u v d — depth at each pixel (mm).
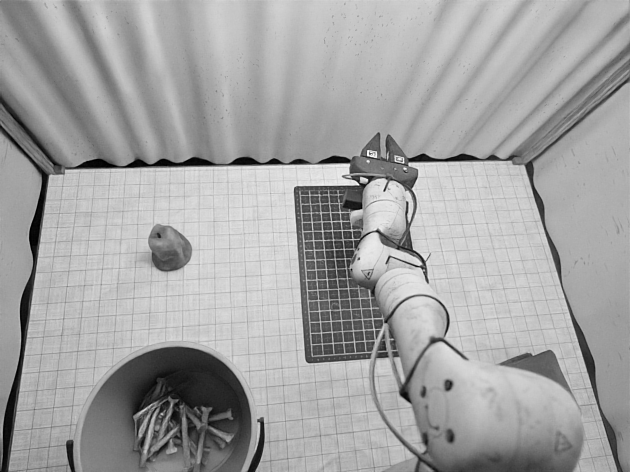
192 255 1029
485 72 911
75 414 878
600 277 1003
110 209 1045
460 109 1027
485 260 1122
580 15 786
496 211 1180
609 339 1005
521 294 1099
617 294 964
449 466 314
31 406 874
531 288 1109
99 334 939
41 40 714
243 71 842
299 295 1026
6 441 1446
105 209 1044
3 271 870
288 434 914
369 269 606
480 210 1175
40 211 1426
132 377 774
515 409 310
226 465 831
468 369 333
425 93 942
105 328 945
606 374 1013
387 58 836
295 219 1095
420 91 940
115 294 974
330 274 1052
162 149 1069
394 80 882
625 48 862
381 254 613
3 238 868
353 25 738
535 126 1101
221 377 923
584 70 922
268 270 1039
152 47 753
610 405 992
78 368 910
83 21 690
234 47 778
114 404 762
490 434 299
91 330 940
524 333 1062
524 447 303
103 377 689
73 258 992
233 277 1022
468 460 301
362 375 977
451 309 1061
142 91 865
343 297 1035
